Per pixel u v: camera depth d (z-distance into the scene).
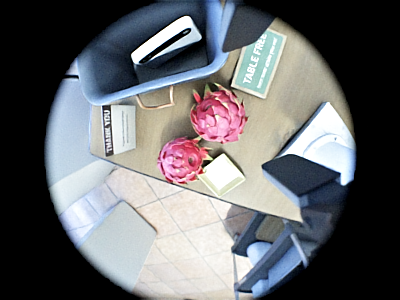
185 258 1.544
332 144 0.247
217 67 0.150
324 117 0.257
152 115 0.316
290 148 0.287
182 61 0.270
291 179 0.058
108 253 0.911
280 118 0.287
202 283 1.713
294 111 0.279
